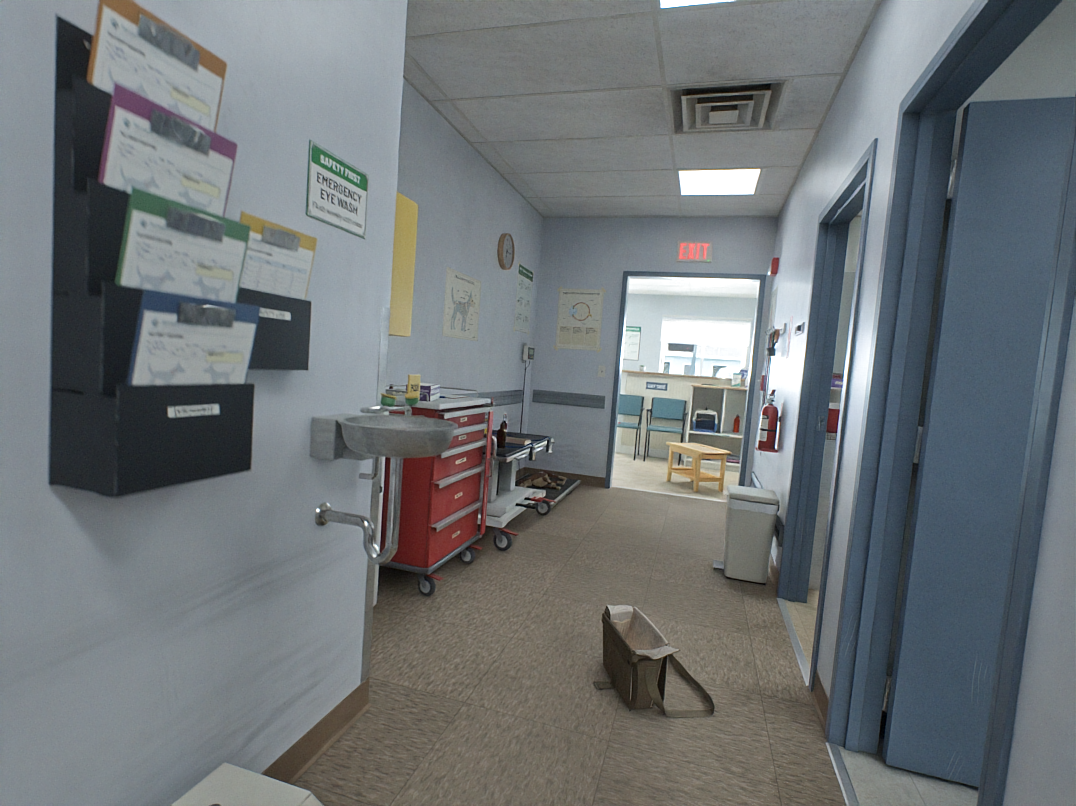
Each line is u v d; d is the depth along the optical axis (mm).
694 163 3913
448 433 1422
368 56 1549
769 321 4907
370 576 1808
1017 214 1591
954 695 1689
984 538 1649
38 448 860
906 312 1722
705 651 2411
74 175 836
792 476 3019
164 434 905
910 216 1707
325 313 1476
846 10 2208
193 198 989
